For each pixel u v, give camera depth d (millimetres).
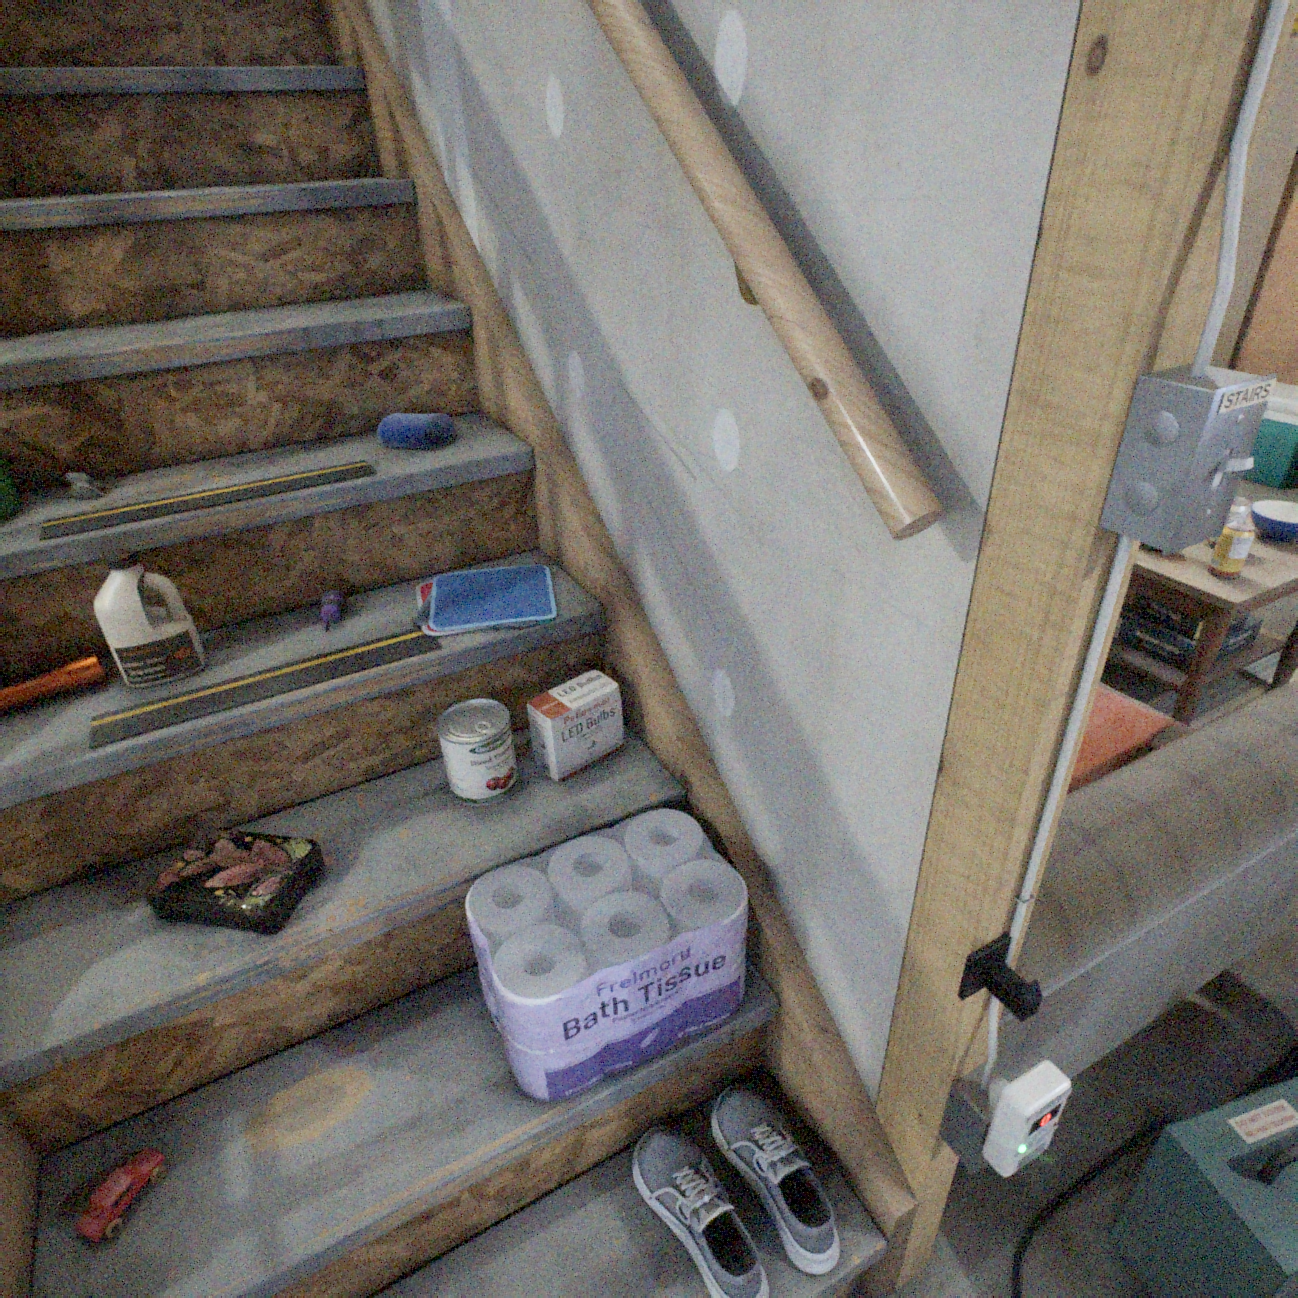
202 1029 1020
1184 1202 1037
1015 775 688
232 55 1738
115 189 1558
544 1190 1107
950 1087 905
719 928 998
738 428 904
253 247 1500
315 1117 1015
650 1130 1138
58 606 1172
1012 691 665
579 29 961
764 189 758
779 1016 1152
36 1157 979
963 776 744
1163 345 509
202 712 1089
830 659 873
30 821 1048
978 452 629
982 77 541
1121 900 1028
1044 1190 1263
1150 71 454
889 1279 1120
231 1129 1007
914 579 728
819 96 669
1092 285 516
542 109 1099
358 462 1340
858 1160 1061
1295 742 1216
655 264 959
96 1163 979
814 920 1065
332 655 1200
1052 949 980
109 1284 873
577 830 1151
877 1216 1058
